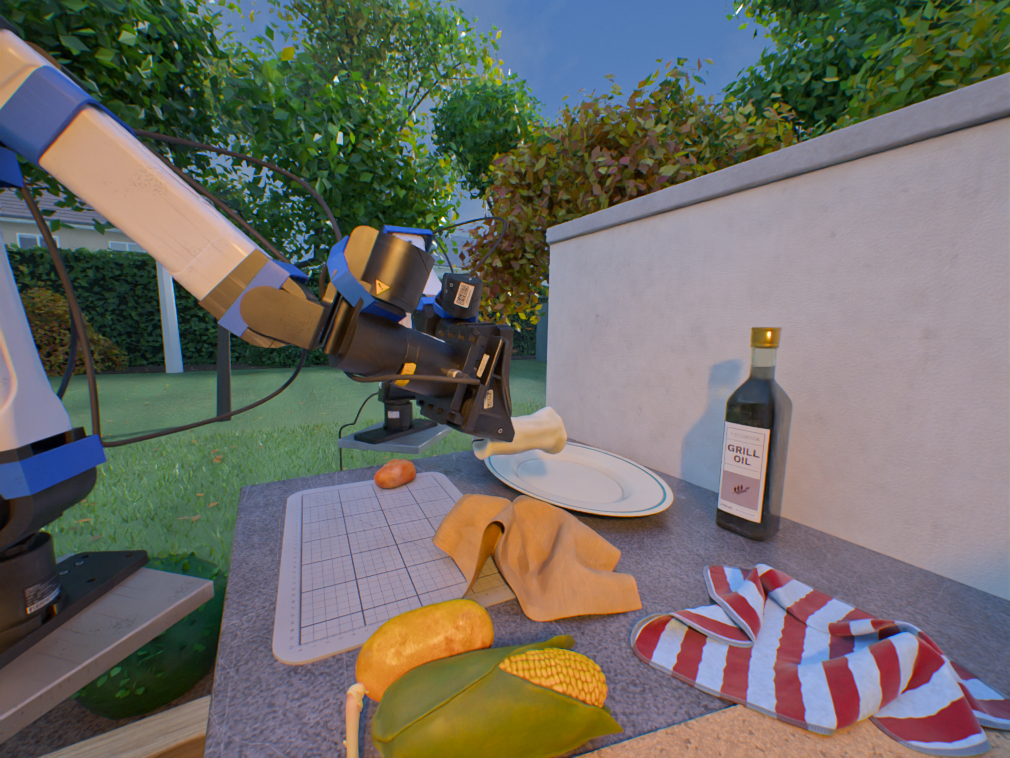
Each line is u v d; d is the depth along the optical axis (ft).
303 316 1.006
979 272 1.310
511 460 2.418
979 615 1.216
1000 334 1.281
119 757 2.325
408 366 1.173
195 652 2.788
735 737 0.828
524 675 0.776
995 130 1.265
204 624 2.866
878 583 1.365
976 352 1.326
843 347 1.630
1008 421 1.277
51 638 1.007
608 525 1.744
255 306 0.973
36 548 1.005
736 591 1.226
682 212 2.210
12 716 0.820
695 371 2.199
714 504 1.968
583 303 2.933
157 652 2.633
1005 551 1.298
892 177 1.476
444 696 0.724
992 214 1.280
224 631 1.115
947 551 1.410
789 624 1.162
